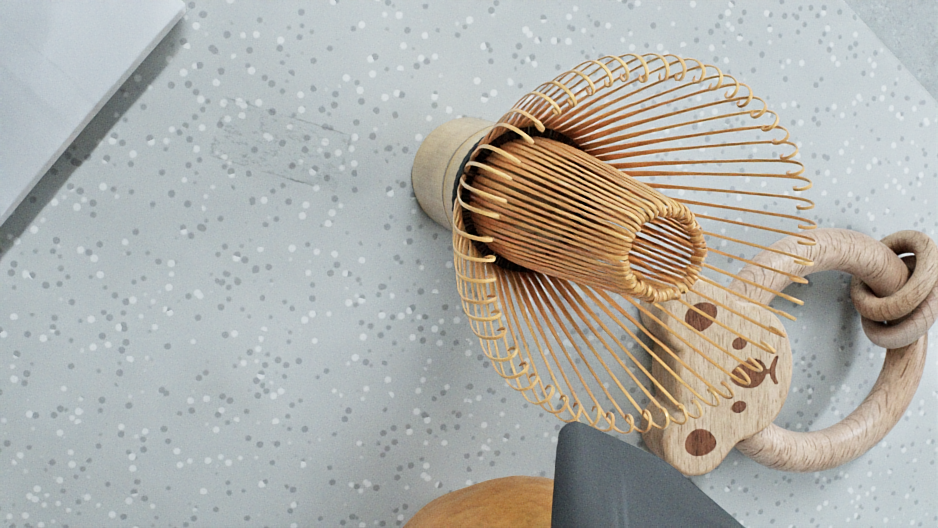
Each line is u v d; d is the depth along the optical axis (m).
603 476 0.106
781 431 0.317
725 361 0.301
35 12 0.247
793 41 0.312
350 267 0.288
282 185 0.279
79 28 0.250
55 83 0.251
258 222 0.279
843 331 0.333
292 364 0.288
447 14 0.283
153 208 0.272
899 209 0.331
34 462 0.274
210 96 0.271
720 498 0.331
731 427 0.305
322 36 0.276
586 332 0.309
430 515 0.254
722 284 0.319
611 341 0.312
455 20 0.284
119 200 0.269
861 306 0.317
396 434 0.299
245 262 0.280
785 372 0.306
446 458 0.304
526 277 0.248
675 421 0.202
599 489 0.103
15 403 0.270
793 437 0.318
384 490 0.301
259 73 0.273
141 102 0.267
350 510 0.299
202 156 0.273
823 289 0.329
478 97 0.289
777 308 0.325
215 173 0.274
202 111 0.271
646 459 0.115
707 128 0.309
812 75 0.315
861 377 0.338
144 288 0.274
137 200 0.270
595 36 0.295
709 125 0.309
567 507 0.100
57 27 0.249
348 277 0.288
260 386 0.287
